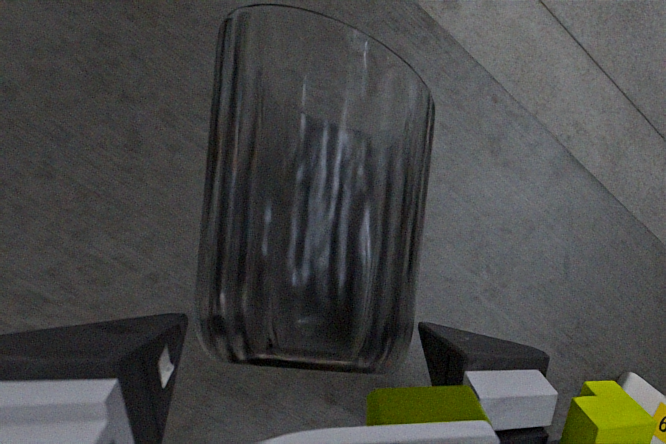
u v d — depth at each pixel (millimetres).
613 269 242
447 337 140
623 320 245
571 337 231
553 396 120
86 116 148
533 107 1152
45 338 89
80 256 148
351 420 185
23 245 142
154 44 156
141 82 155
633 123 1292
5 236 140
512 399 114
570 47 1198
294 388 176
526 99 1143
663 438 243
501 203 213
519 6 1132
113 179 152
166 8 157
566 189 229
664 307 258
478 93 208
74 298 148
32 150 143
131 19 153
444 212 201
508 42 1120
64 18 146
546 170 224
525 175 219
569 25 1196
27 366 77
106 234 151
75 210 147
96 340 91
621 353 245
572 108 1203
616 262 243
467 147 206
